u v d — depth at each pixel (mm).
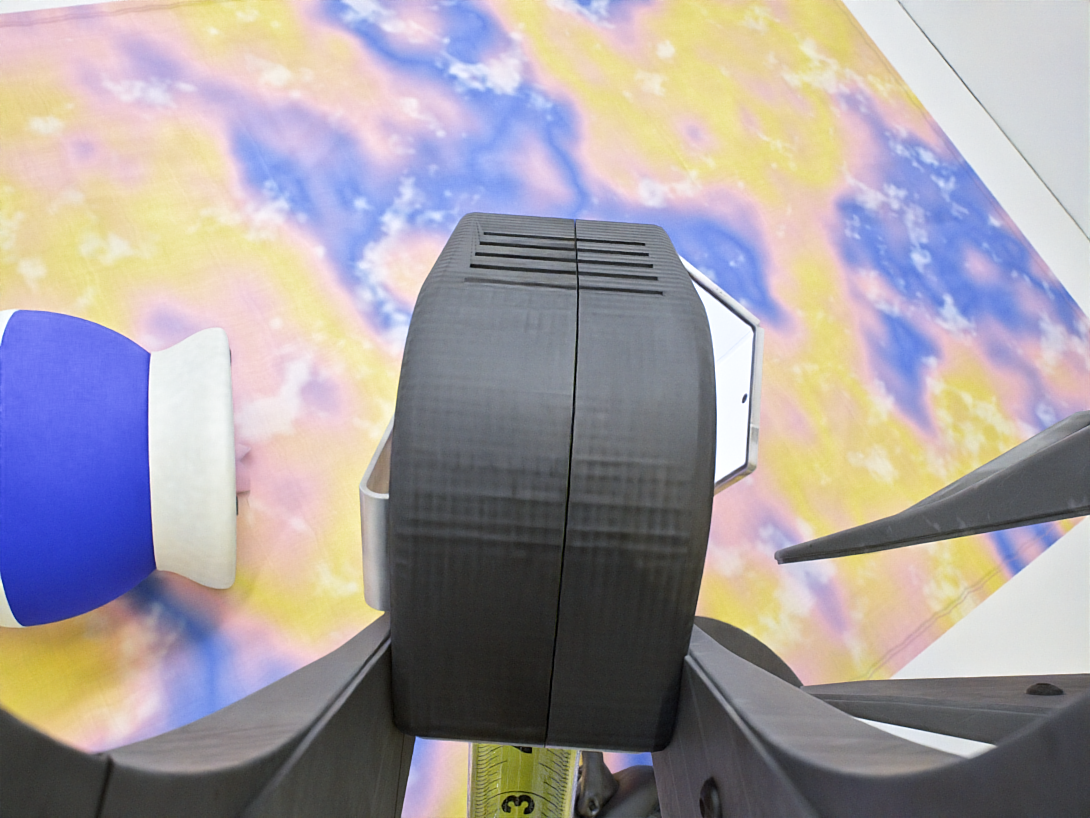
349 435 439
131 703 356
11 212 431
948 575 528
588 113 602
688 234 582
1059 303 685
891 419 569
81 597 298
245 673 375
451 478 94
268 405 432
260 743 71
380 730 105
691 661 102
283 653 384
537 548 96
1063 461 124
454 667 105
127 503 292
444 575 98
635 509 94
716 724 89
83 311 422
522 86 592
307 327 458
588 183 572
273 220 478
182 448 299
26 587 280
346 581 407
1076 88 705
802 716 82
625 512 94
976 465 577
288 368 444
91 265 433
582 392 96
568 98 601
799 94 693
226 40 524
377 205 508
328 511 418
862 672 478
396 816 119
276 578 397
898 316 616
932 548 533
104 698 354
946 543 538
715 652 104
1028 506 128
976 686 150
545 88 598
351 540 416
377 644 107
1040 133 743
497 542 96
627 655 103
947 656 502
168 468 299
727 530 489
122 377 301
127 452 292
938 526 139
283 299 460
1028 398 623
